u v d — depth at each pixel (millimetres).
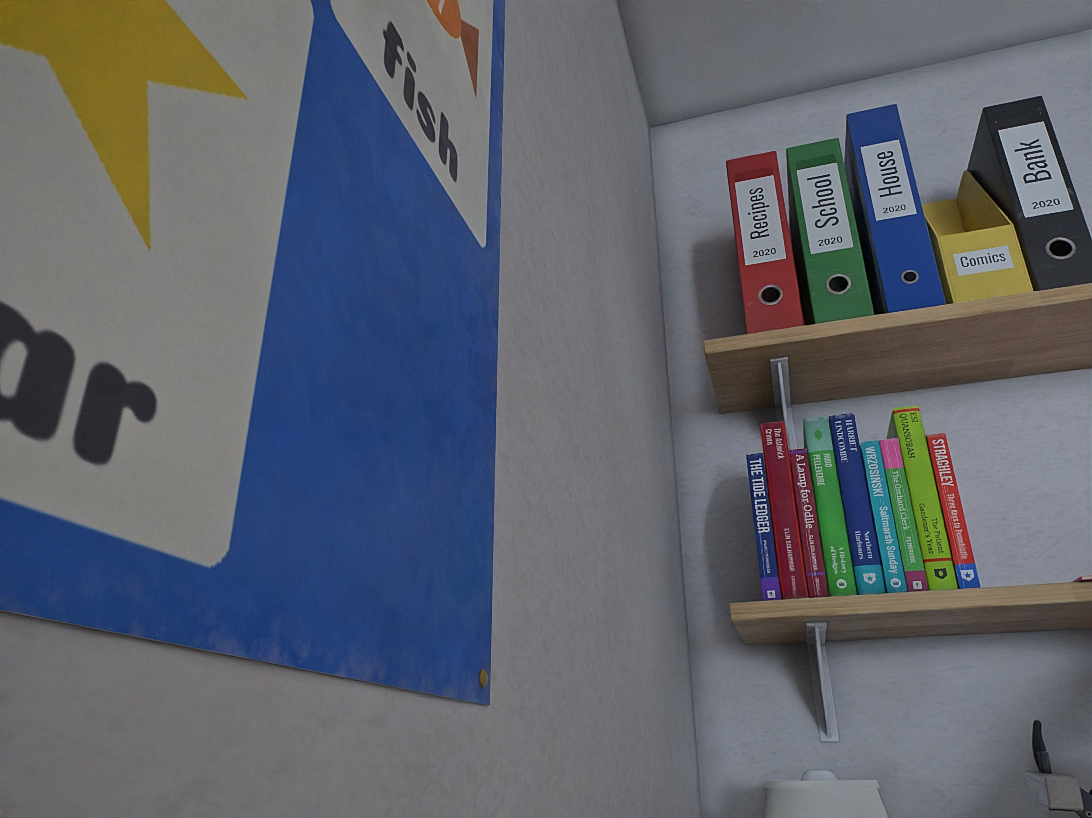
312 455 276
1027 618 966
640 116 1460
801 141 1476
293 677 252
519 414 517
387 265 352
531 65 674
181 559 210
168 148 225
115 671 187
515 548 476
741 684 1142
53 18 192
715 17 1363
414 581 339
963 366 1161
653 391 1157
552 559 548
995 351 1120
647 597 892
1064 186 1070
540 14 734
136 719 191
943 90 1428
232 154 253
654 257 1390
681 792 948
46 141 185
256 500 243
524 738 449
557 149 732
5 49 178
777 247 1164
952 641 1085
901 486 991
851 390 1233
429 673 342
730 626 1178
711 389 1335
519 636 463
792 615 951
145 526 199
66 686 174
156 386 209
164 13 231
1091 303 1005
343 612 282
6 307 170
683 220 1484
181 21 238
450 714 360
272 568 247
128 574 192
